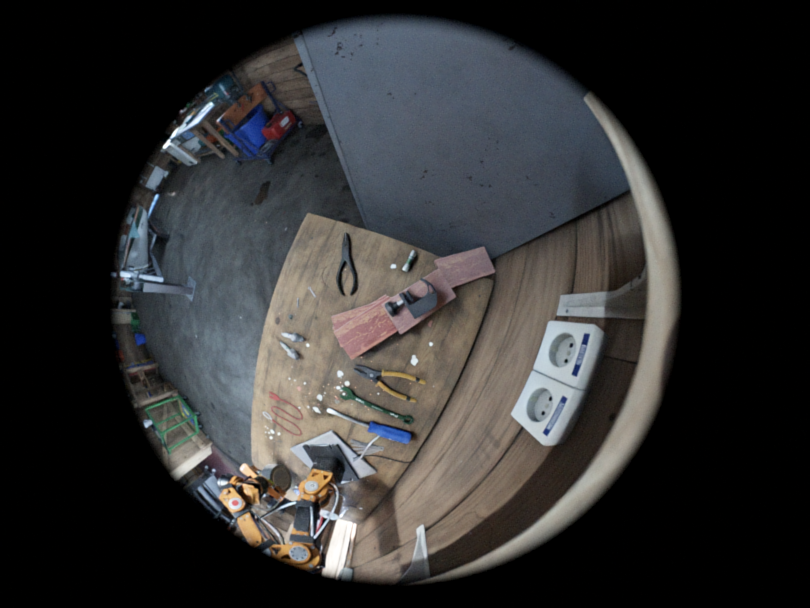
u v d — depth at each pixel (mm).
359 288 419
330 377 411
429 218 409
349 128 193
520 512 75
